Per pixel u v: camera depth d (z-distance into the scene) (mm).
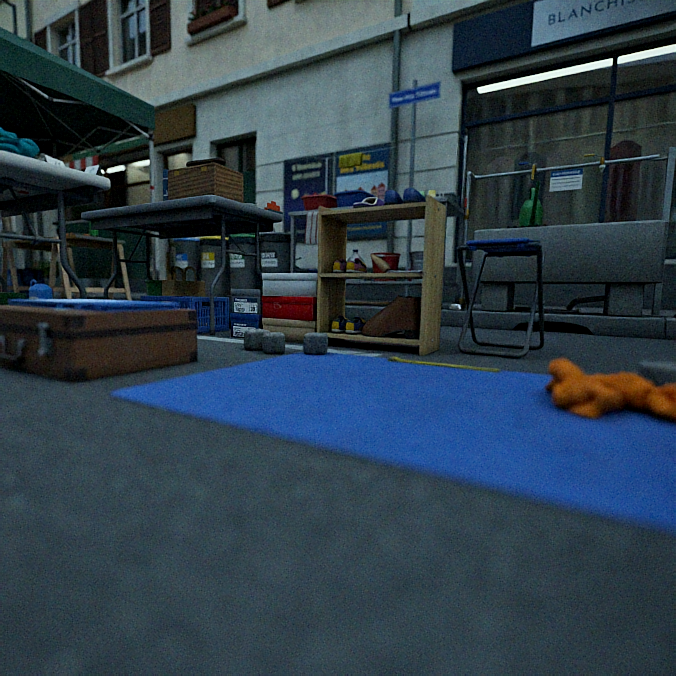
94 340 1063
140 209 2292
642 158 2804
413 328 1656
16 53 3196
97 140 4793
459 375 1203
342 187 6254
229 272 4518
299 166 6608
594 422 778
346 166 3981
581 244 2651
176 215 2210
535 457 603
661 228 2443
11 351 1175
